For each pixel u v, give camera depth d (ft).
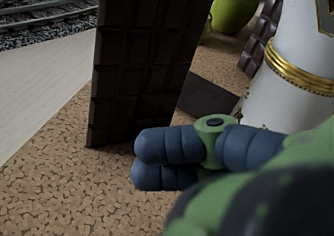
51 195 0.608
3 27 0.991
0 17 1.074
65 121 0.776
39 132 0.727
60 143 0.717
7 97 0.795
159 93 0.700
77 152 0.708
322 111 0.562
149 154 0.322
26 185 0.612
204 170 0.346
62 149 0.704
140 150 0.326
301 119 0.571
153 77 0.644
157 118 0.760
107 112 0.661
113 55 0.562
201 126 0.316
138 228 0.599
